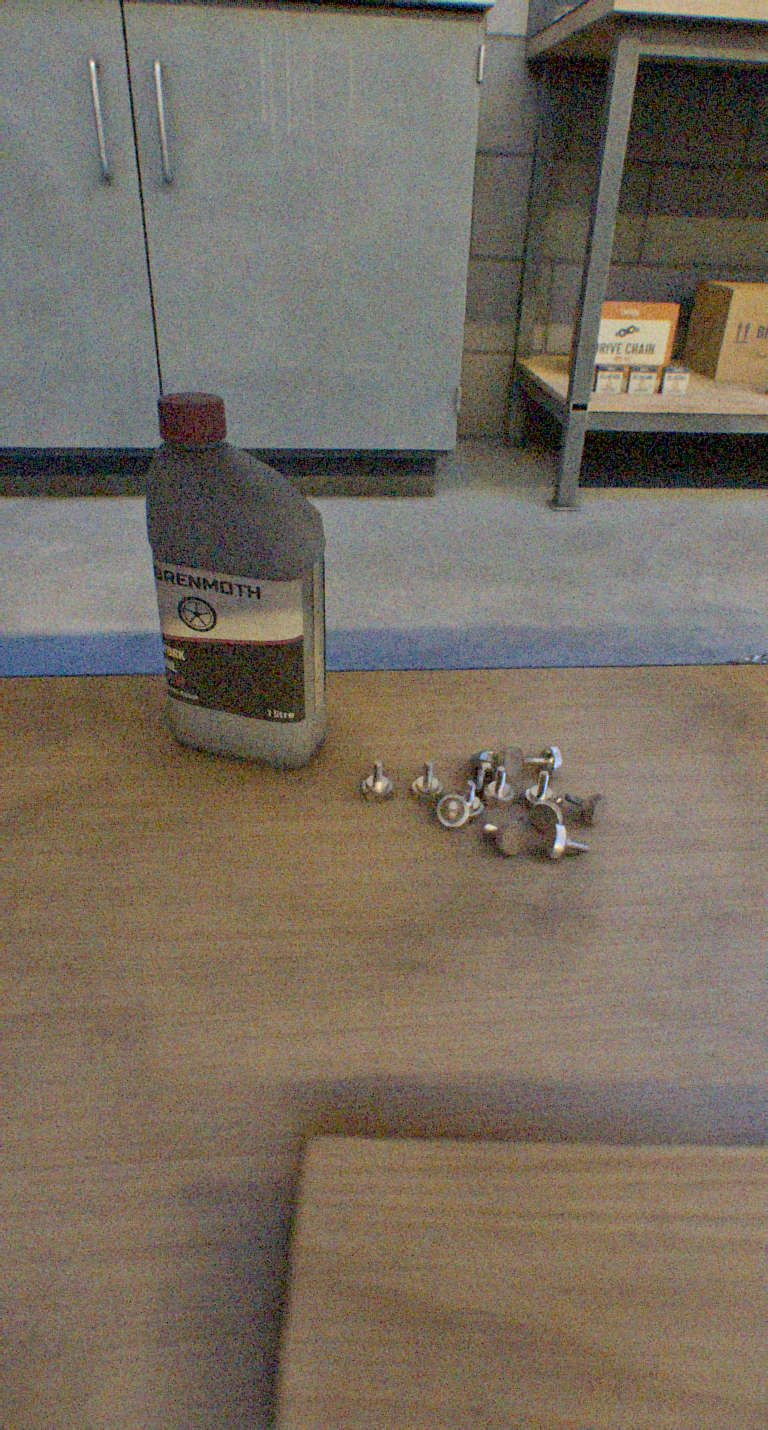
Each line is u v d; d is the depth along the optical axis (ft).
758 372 6.604
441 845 1.650
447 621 4.451
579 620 4.517
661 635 4.397
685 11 4.544
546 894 1.544
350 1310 0.827
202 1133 1.131
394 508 5.991
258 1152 1.111
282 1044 1.254
